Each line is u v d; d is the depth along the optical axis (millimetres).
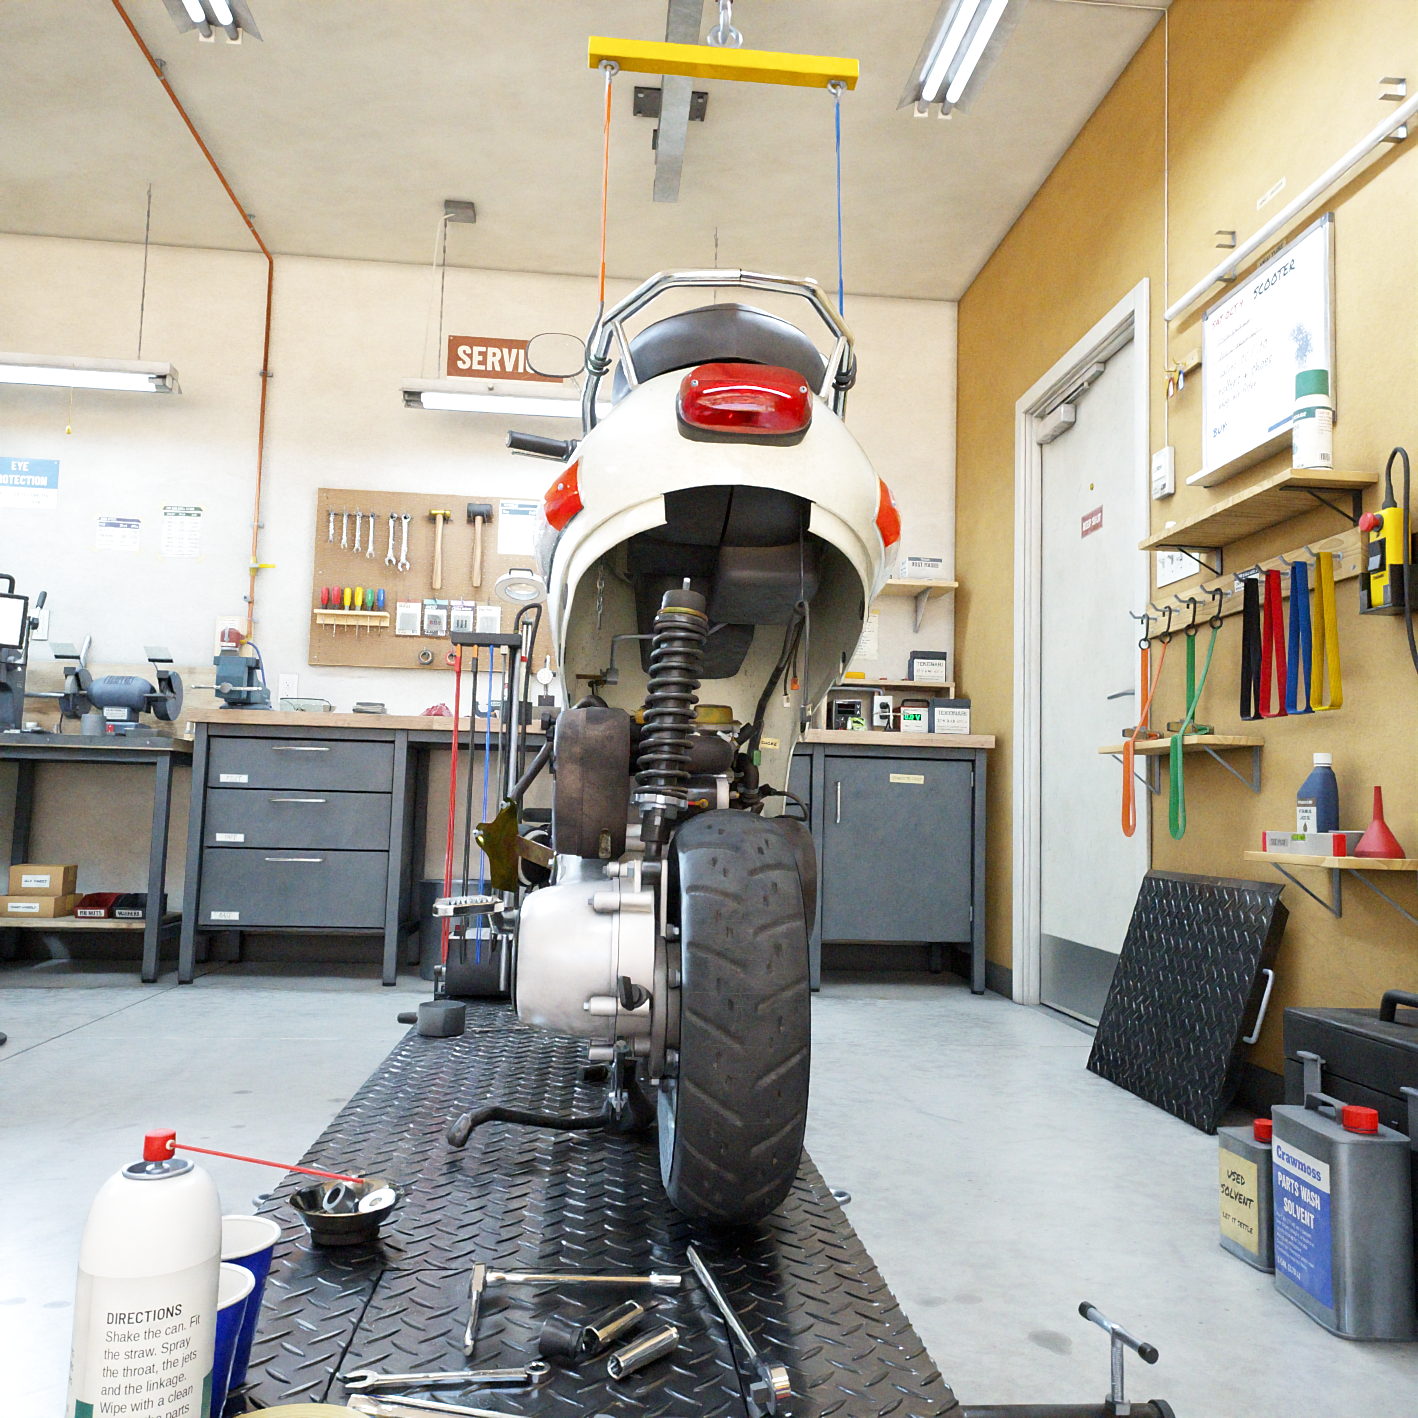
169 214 4397
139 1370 579
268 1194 1381
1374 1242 1440
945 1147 2194
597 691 1949
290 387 4645
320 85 3578
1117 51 3320
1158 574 3049
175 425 4591
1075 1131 2336
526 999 1217
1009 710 4132
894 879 4129
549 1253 1116
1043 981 3870
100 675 4463
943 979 4457
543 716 1397
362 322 4694
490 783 4586
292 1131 2184
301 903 3935
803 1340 952
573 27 3277
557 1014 1217
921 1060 2967
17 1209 1749
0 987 3718
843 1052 3037
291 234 4518
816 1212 1255
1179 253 3016
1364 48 2306
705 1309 1006
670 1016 1181
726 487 1382
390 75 3517
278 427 4627
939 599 4819
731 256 4586
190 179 4144
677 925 1359
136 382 4082
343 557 4584
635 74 3475
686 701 1305
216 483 4586
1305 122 2490
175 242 4616
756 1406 845
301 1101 2402
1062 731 3787
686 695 1294
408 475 4659
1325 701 2340
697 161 3926
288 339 4660
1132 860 3264
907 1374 900
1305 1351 1395
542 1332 903
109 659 4493
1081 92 3507
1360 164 2301
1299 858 2120
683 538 1488
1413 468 2113
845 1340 954
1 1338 1339
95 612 4503
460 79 3525
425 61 3446
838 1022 3472
